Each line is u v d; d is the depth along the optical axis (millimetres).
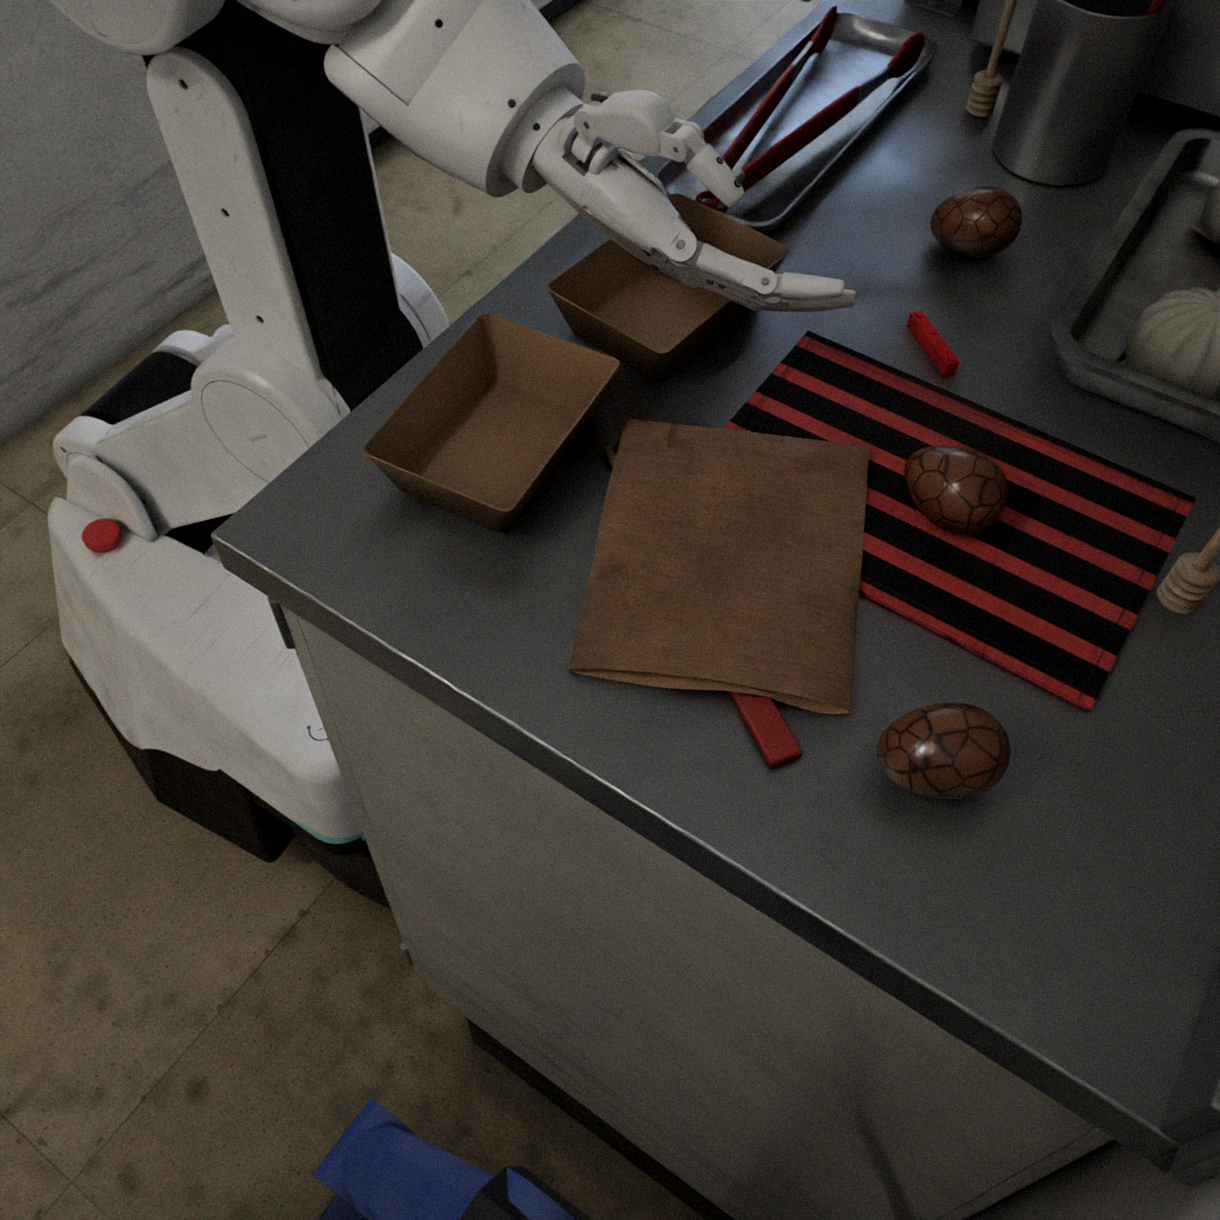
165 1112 1246
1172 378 628
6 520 1750
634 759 514
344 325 952
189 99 779
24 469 1813
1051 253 730
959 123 819
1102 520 592
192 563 1219
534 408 646
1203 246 729
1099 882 479
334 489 612
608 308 697
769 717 520
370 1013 1308
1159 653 547
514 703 532
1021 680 539
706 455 601
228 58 748
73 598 1308
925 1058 554
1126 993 452
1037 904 473
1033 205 760
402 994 1321
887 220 751
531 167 586
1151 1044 440
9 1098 1255
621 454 610
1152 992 452
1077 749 517
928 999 460
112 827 1446
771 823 495
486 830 723
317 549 587
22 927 1369
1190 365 620
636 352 641
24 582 1679
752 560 575
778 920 496
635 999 783
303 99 808
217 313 2037
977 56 873
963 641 547
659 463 599
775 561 573
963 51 878
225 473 1087
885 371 659
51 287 1782
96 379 1936
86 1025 1301
